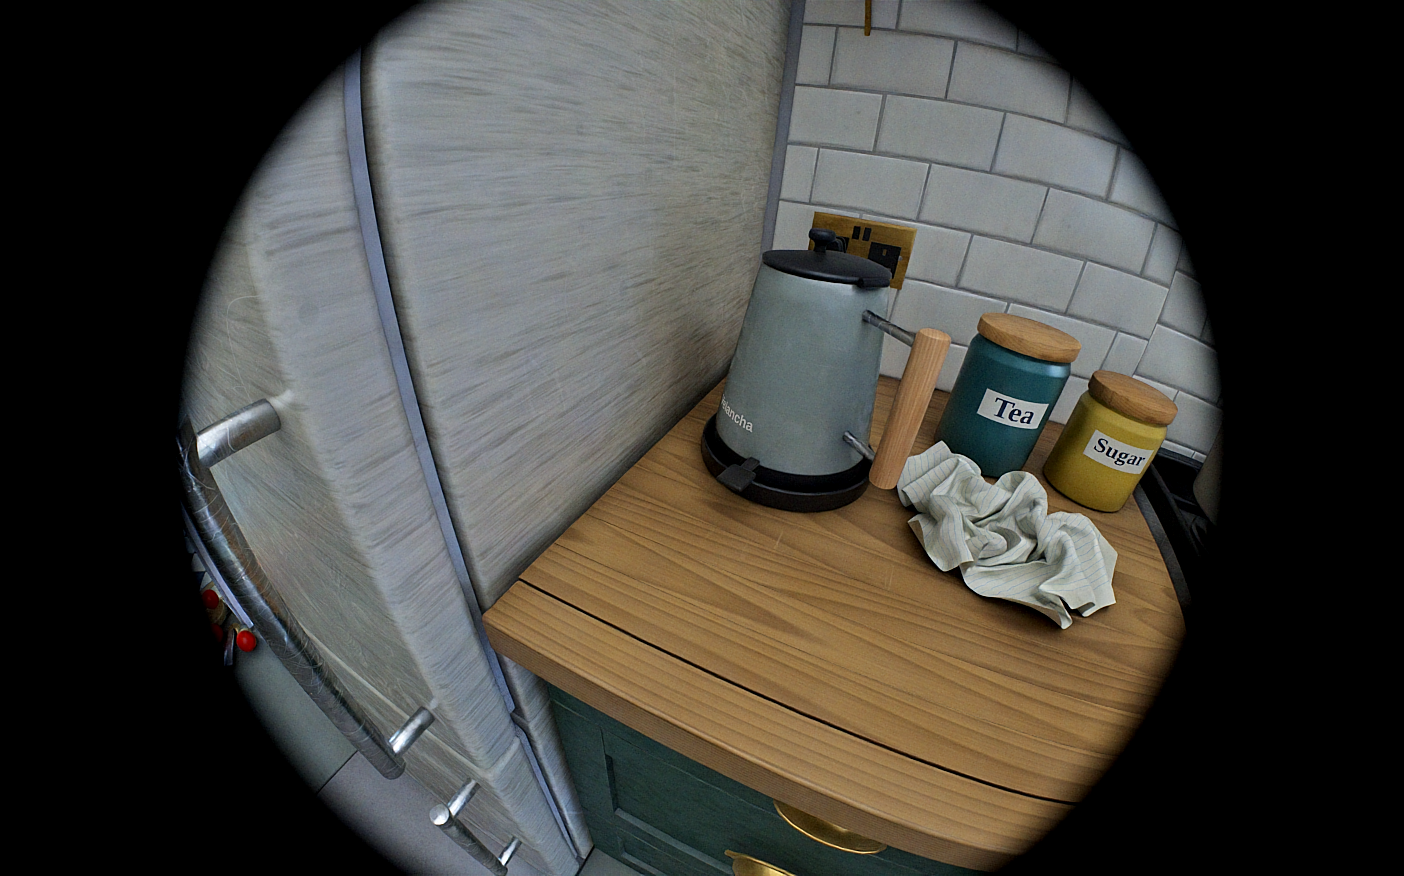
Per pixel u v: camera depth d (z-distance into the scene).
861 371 0.381
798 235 0.668
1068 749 0.244
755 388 0.401
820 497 0.414
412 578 0.261
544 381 0.325
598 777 0.503
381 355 0.207
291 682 1.030
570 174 0.284
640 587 0.338
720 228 0.531
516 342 0.288
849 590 0.351
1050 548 0.347
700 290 0.532
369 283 0.192
